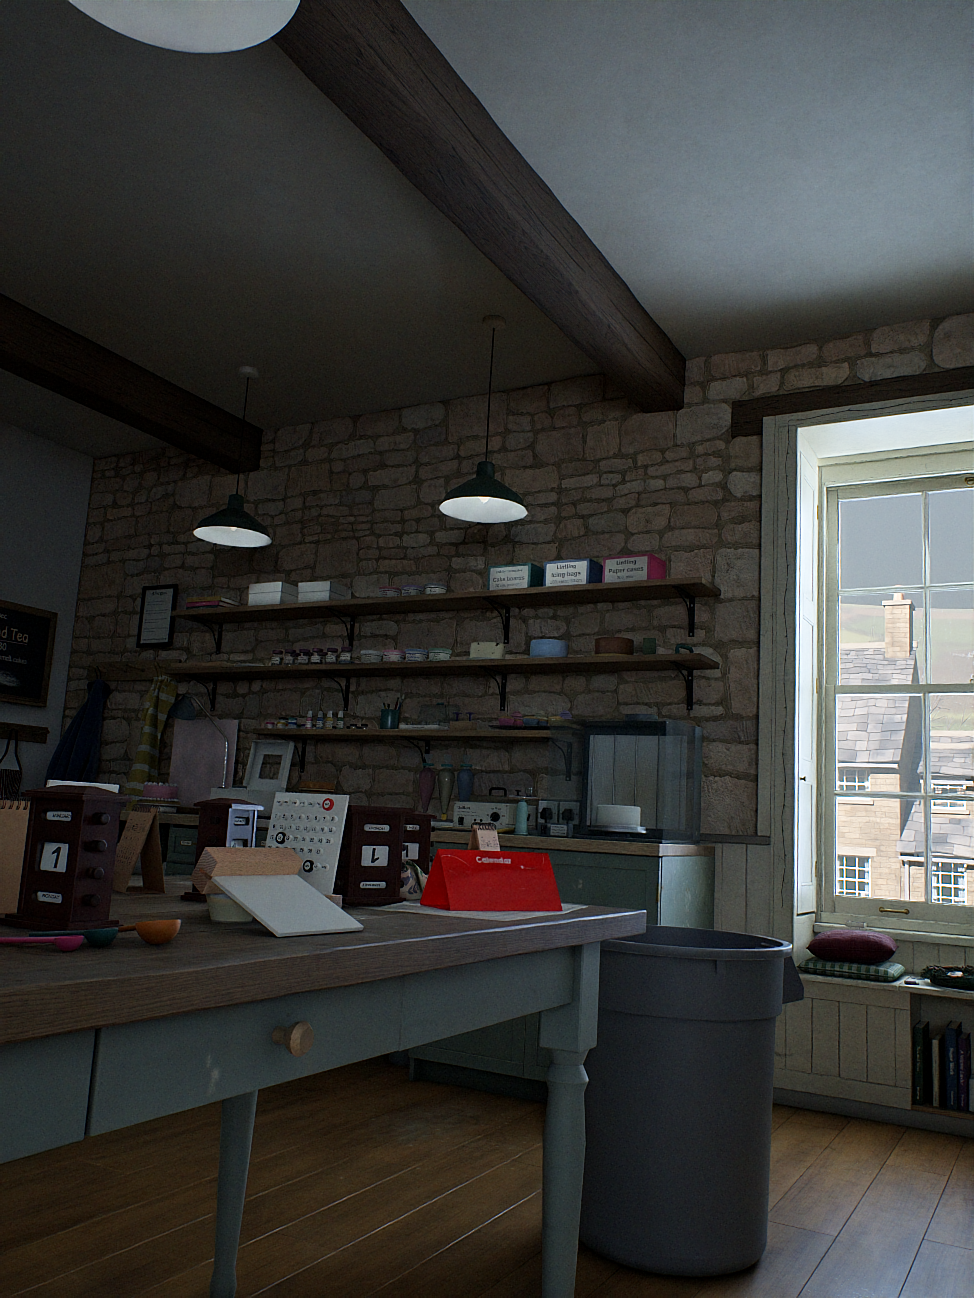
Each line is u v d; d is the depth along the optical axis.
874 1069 3.689
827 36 2.702
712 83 2.894
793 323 4.212
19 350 4.402
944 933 4.006
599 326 3.841
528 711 4.650
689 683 4.304
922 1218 2.729
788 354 4.358
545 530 4.770
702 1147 2.297
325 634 5.282
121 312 4.440
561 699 4.589
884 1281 2.321
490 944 1.381
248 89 3.023
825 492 4.523
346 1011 1.228
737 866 4.051
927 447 4.325
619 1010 2.372
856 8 2.607
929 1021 3.866
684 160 3.232
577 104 3.008
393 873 1.625
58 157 3.393
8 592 5.799
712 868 4.030
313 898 1.288
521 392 4.962
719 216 3.513
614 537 4.596
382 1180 2.788
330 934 1.221
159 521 5.980
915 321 4.130
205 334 4.603
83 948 0.990
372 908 1.591
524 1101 3.667
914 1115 3.606
